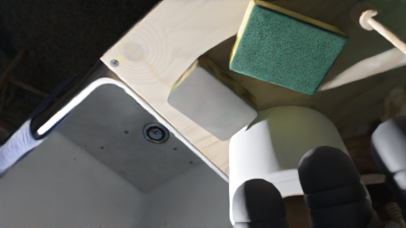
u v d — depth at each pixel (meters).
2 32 1.273
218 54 0.311
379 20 0.255
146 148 0.895
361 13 0.259
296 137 0.297
